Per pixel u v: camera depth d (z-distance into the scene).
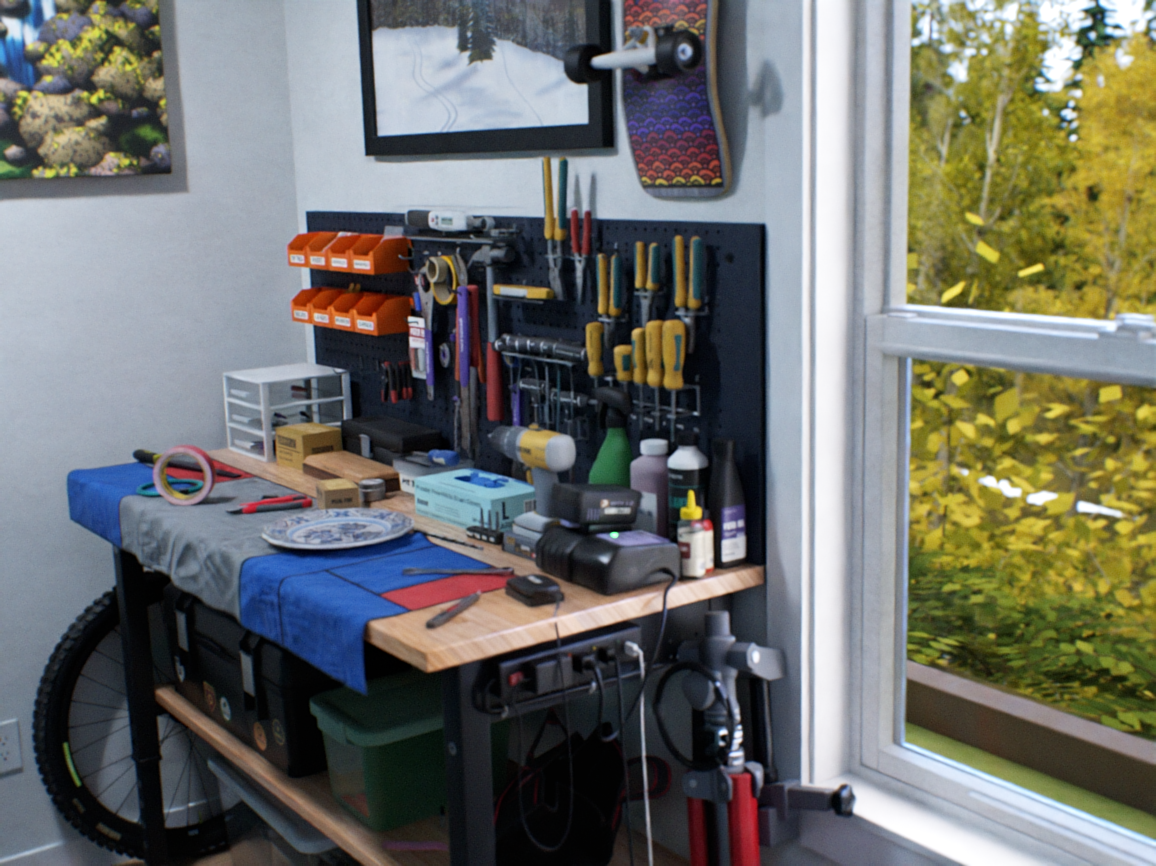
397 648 1.966
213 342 3.376
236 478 2.984
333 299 3.224
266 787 2.758
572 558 2.170
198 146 3.289
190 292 3.326
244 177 3.364
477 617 2.037
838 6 2.051
